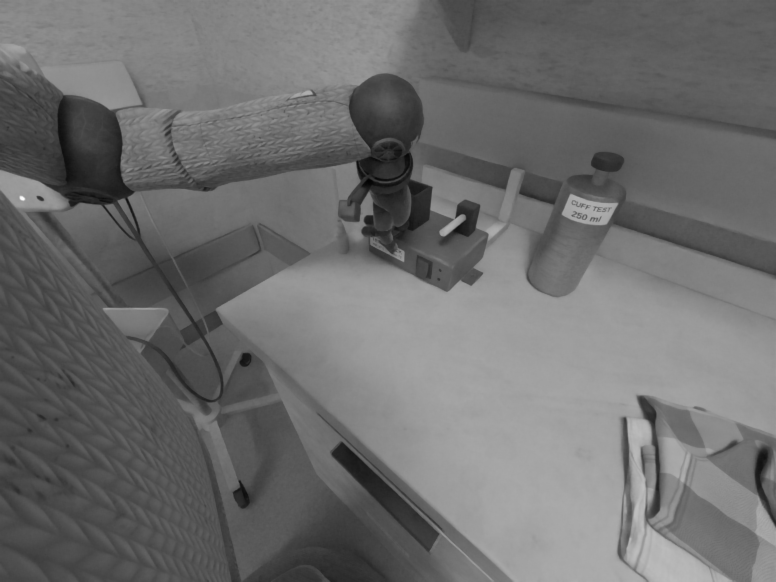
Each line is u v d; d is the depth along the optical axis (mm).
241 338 445
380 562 938
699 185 413
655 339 433
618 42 427
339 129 272
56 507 81
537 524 277
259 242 1561
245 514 1018
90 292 1110
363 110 267
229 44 944
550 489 297
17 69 221
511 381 380
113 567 85
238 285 1576
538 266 479
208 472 200
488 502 288
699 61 391
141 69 961
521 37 491
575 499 291
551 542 268
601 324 451
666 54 405
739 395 373
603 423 344
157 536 106
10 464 78
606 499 292
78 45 846
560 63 477
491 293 494
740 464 288
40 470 83
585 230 405
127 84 916
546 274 470
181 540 121
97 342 129
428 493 292
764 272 450
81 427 101
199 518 148
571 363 401
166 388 188
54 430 92
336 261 545
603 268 546
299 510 1029
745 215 401
